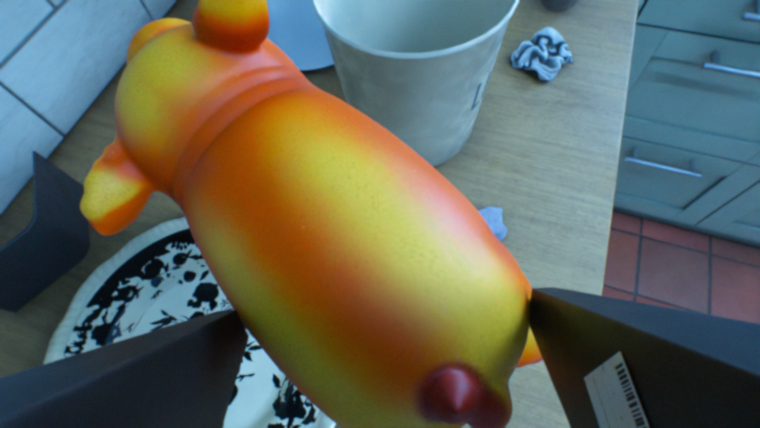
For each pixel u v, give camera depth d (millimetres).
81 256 419
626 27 513
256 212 91
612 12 526
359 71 321
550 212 408
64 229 398
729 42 742
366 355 81
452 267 85
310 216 87
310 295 85
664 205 1189
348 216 86
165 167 109
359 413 86
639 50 812
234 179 95
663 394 52
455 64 301
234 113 103
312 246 85
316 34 523
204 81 103
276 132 98
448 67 301
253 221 91
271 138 97
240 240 93
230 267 96
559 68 477
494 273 89
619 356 61
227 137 100
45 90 460
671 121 939
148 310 385
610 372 64
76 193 443
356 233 85
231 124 102
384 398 82
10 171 448
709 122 908
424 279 83
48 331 391
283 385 346
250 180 94
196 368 80
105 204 110
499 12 353
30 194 464
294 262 86
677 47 782
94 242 430
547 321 91
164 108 103
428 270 83
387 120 364
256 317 94
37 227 368
